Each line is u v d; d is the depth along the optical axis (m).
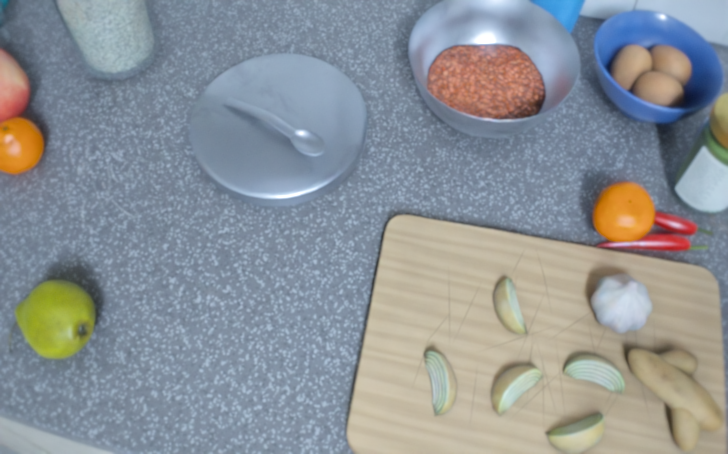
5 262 0.621
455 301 0.579
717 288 0.584
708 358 0.549
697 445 0.510
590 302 0.578
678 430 0.502
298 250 0.627
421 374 0.544
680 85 0.670
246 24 0.790
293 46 0.770
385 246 0.608
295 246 0.629
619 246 0.622
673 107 0.674
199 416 0.545
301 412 0.546
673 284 0.587
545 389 0.537
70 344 0.533
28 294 0.603
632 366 0.534
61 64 0.758
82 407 0.548
